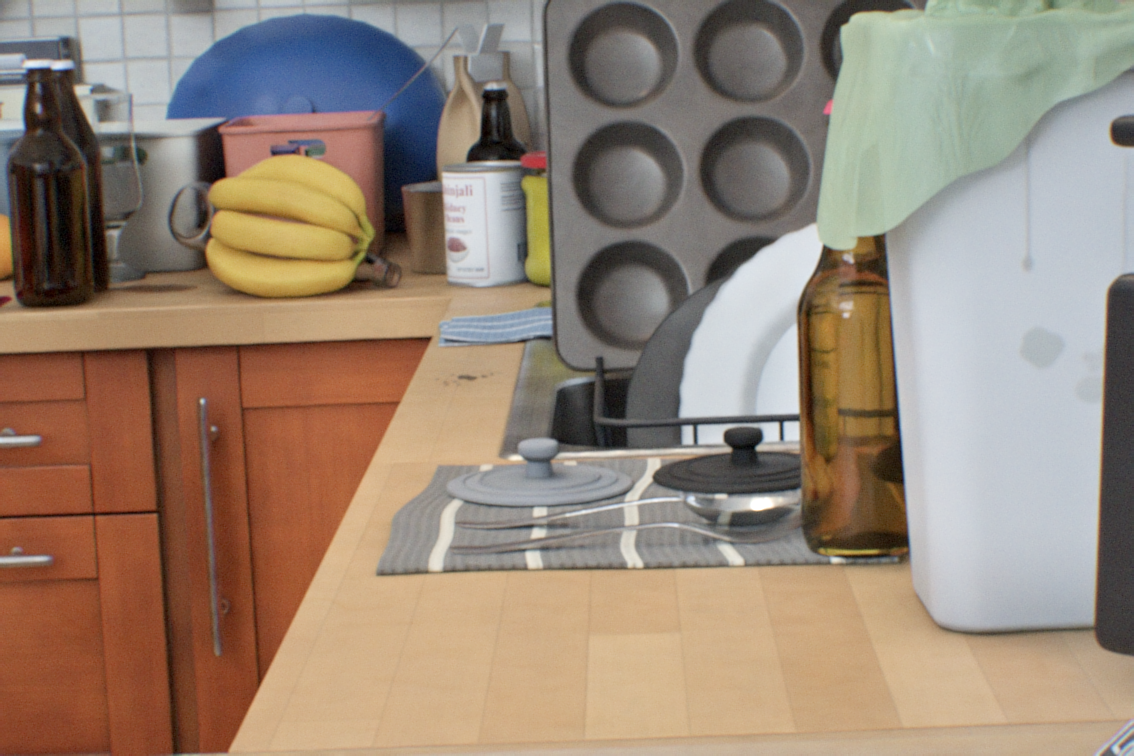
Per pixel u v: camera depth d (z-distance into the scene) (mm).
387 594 1352
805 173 1976
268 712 1142
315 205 2609
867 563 1376
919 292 1203
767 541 1429
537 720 1114
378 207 2955
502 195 2631
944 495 1214
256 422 2641
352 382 2627
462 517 1523
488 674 1190
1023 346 1195
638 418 1920
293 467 2648
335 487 2650
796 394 1850
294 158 2654
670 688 1155
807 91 1977
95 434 2638
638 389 1922
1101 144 1179
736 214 1991
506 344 2234
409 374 2625
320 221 2615
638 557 1397
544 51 1984
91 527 2653
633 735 1086
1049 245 1187
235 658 2671
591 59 2013
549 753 1066
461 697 1154
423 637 1261
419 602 1332
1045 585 1217
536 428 1804
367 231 2652
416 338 2620
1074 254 1188
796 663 1187
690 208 1968
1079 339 1195
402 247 3061
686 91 1979
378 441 2643
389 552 1432
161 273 2893
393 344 2621
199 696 2677
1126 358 972
